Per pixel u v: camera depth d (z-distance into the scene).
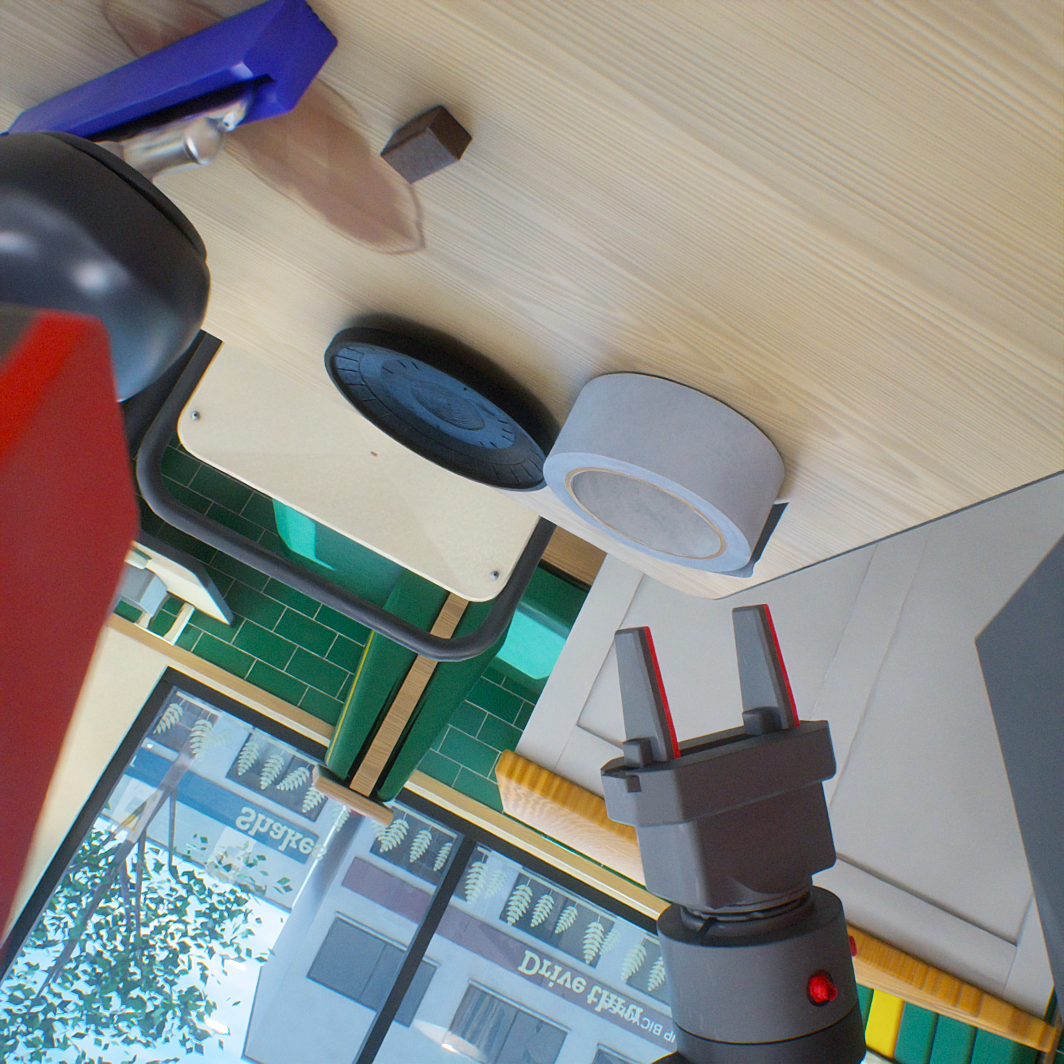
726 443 0.435
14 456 0.050
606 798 0.456
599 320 0.425
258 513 3.454
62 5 0.399
